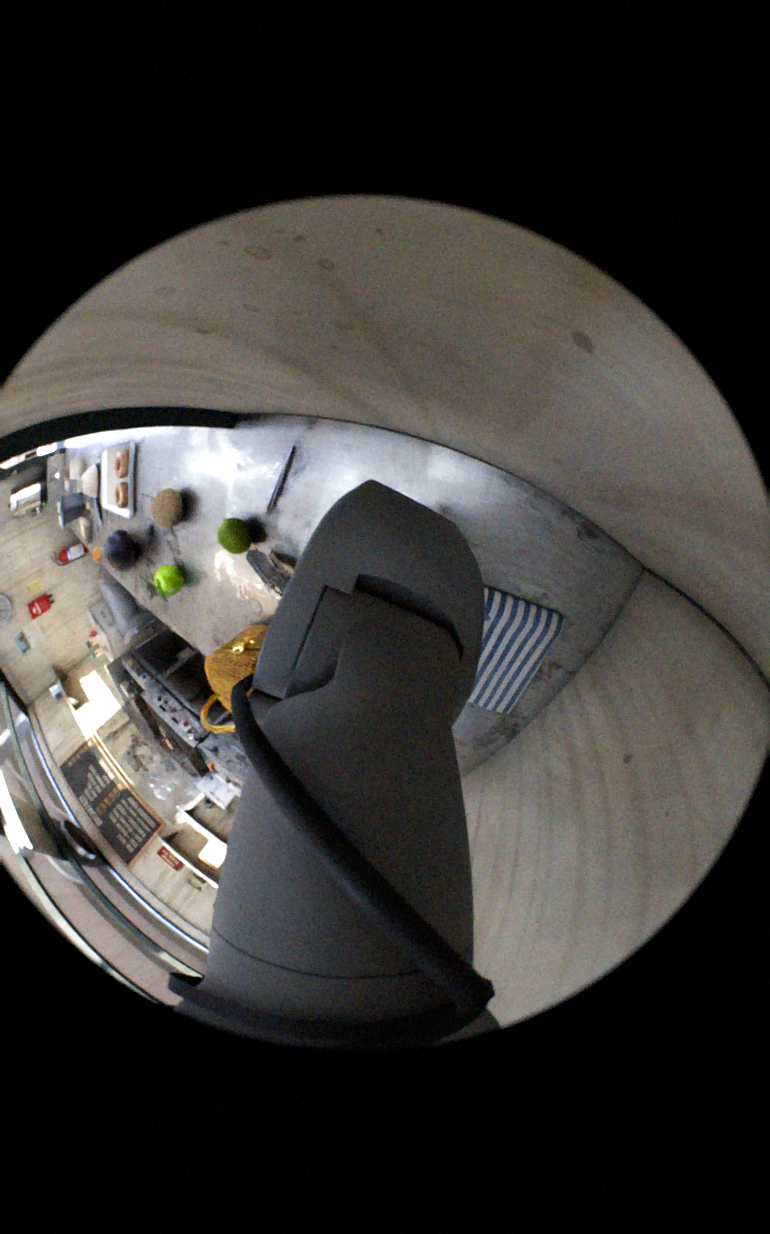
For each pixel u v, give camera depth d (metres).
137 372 0.060
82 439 0.521
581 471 0.098
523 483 0.233
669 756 0.085
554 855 0.151
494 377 0.056
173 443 0.373
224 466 0.363
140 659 1.768
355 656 0.070
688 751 0.064
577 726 0.252
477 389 0.073
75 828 0.592
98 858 0.614
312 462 0.315
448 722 0.071
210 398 0.178
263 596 0.466
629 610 0.219
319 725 0.055
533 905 0.114
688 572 0.074
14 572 0.772
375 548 0.096
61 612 1.519
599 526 0.205
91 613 1.860
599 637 0.266
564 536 0.239
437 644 0.092
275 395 0.172
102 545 0.743
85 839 0.606
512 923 0.111
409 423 0.195
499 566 0.292
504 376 0.052
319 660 0.075
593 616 0.260
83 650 1.942
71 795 0.870
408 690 0.066
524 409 0.070
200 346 0.054
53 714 1.271
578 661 0.295
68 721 1.355
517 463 0.175
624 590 0.223
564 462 0.103
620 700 0.190
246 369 0.097
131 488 0.477
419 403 0.124
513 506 0.251
